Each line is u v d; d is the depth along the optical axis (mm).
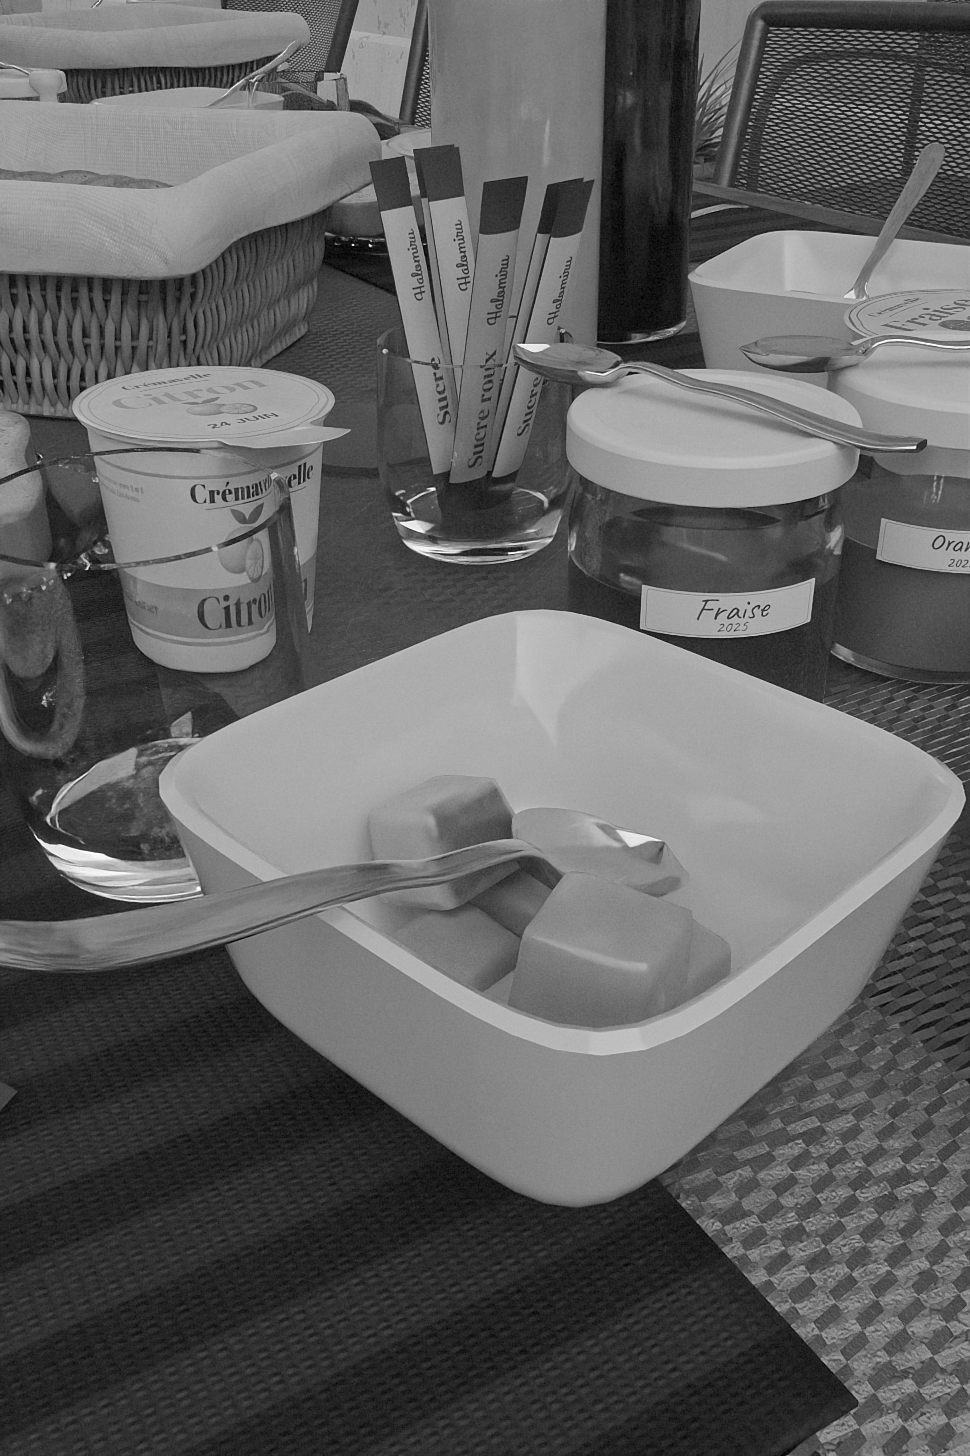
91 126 679
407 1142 239
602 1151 189
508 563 448
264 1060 256
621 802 279
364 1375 201
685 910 221
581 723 281
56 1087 250
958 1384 202
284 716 244
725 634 325
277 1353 205
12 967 148
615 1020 213
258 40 1133
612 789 280
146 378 388
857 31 1247
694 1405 197
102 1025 264
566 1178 194
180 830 217
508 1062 180
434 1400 198
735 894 263
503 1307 211
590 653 277
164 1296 213
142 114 672
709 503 308
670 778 270
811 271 576
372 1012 199
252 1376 201
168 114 670
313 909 184
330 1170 234
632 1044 173
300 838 250
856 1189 232
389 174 417
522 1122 188
